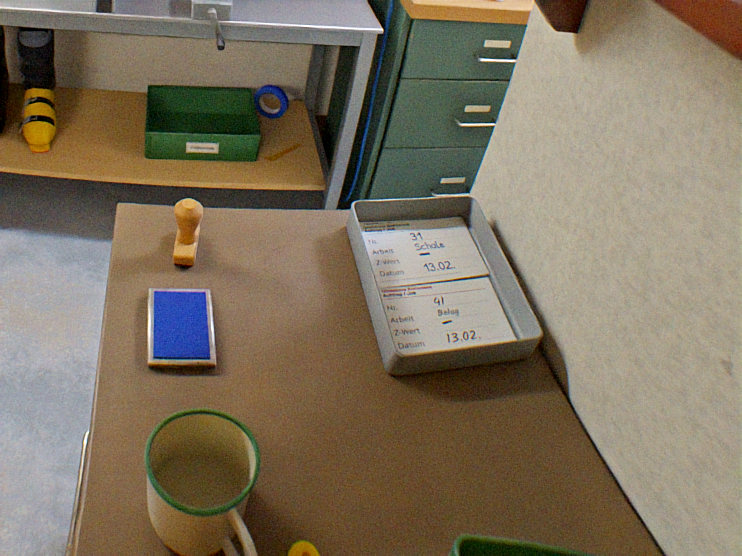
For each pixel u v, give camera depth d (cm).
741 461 37.0
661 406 41.7
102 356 54.3
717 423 38.0
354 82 171.6
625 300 45.9
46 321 158.6
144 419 48.3
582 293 51.8
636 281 45.0
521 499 43.0
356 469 44.6
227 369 54.2
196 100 222.2
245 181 192.9
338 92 229.9
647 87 47.0
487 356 53.2
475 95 174.7
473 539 37.5
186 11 165.0
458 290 63.3
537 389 51.4
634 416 43.9
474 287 63.6
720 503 38.5
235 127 217.9
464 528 41.0
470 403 50.3
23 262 177.9
